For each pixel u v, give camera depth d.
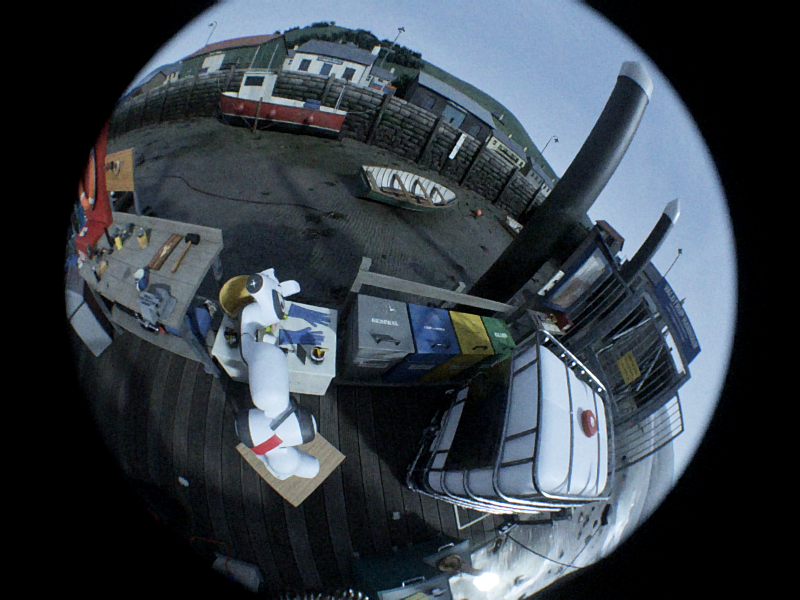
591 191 1.167
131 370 0.542
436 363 1.467
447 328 1.482
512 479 0.549
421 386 1.851
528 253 1.713
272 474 0.620
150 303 0.419
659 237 1.831
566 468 0.514
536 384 0.894
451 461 0.922
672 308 0.789
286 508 0.697
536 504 0.499
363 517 0.852
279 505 0.691
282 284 0.778
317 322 1.275
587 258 1.315
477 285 2.253
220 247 0.925
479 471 0.728
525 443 0.652
